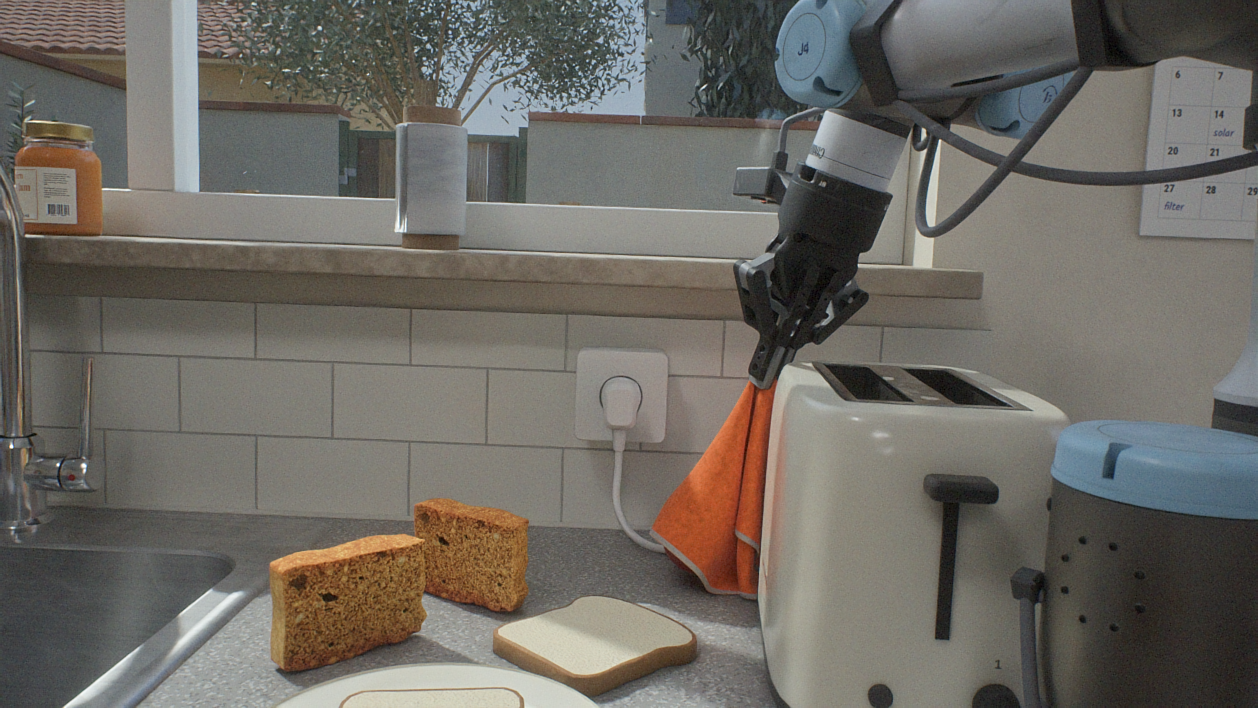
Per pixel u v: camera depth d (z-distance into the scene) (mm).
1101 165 898
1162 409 922
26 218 895
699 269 857
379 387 927
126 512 908
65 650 818
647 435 880
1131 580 358
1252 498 342
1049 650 393
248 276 926
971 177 901
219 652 626
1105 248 906
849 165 682
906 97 512
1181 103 885
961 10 477
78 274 929
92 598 816
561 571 802
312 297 927
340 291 926
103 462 869
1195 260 906
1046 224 905
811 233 694
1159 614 353
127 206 1021
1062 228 905
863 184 686
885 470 509
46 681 820
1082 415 924
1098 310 913
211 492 942
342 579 613
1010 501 503
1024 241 907
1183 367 917
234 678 590
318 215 1018
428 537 736
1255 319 448
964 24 476
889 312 917
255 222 1020
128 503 945
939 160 900
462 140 901
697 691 596
